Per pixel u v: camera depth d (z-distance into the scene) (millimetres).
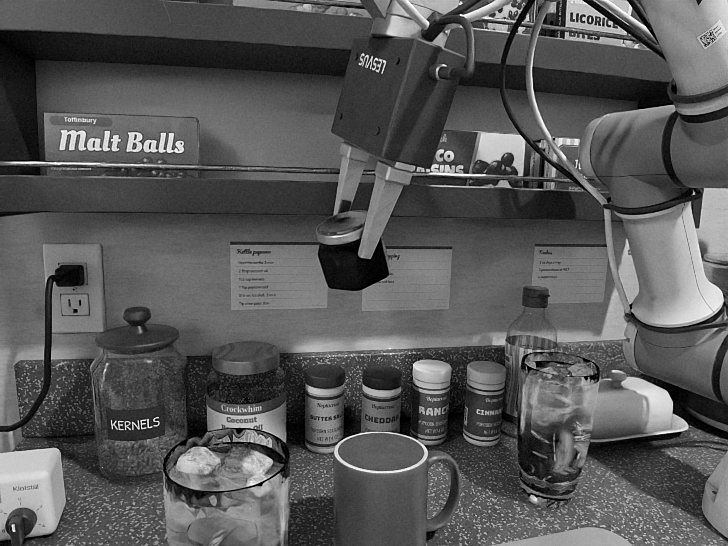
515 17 557
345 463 394
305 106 616
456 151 572
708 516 477
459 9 361
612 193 489
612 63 561
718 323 480
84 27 452
